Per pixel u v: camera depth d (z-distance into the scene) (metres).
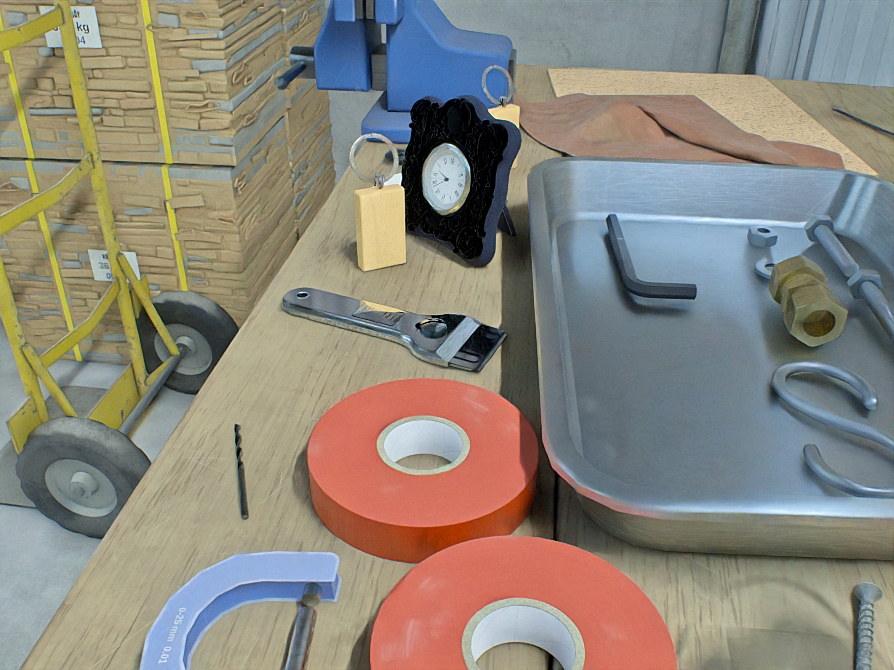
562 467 0.293
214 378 0.404
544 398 0.327
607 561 0.306
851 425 0.364
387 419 0.347
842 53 1.708
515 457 0.328
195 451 0.357
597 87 0.861
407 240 0.542
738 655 0.270
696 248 0.535
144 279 1.730
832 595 0.293
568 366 0.414
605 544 0.314
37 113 1.598
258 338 0.437
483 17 2.267
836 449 0.361
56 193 1.358
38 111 1.595
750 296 0.481
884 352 0.431
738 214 0.569
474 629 0.256
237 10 1.544
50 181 1.685
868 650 0.265
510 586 0.271
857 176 0.550
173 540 0.312
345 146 2.521
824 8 1.843
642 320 0.455
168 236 1.721
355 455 0.327
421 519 0.297
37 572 1.380
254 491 0.336
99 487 1.395
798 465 0.352
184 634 0.262
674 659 0.247
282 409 0.384
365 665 0.266
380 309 0.447
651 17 2.208
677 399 0.392
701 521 0.293
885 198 0.532
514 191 0.618
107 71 1.546
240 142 1.637
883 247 0.524
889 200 0.528
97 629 0.276
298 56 0.749
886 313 0.441
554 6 2.227
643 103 0.808
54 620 0.279
